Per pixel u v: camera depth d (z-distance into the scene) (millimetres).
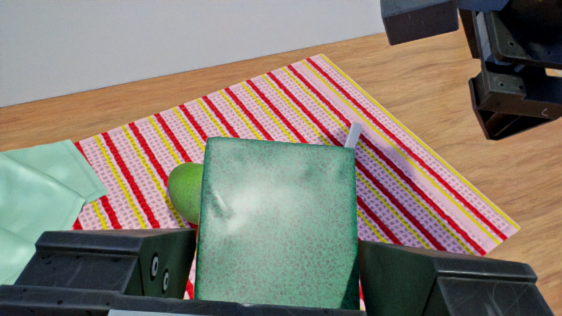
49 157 589
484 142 662
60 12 593
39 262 108
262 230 193
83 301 95
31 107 662
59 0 582
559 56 306
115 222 538
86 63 659
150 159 604
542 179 621
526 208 587
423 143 650
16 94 653
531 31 309
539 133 681
